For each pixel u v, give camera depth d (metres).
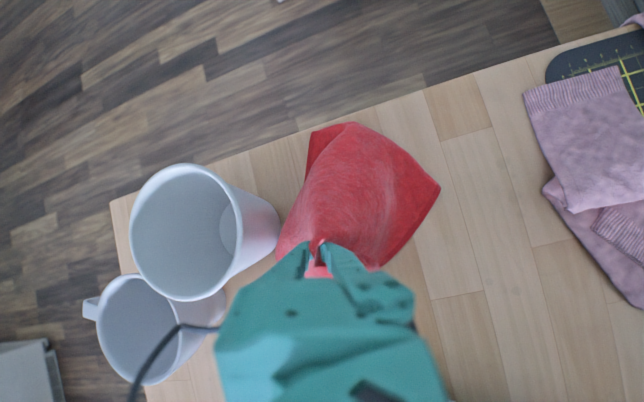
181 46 1.455
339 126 0.269
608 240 0.195
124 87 1.569
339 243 0.184
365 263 0.193
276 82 1.276
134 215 0.212
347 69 1.178
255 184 0.303
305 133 0.288
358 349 0.085
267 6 1.308
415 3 1.099
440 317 0.242
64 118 1.726
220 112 1.361
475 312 0.234
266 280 0.136
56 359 1.645
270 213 0.267
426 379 0.065
